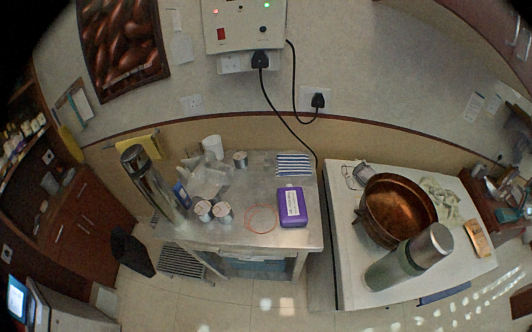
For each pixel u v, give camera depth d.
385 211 0.560
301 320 1.053
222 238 0.511
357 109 0.609
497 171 0.724
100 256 0.864
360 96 0.560
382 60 0.425
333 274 0.548
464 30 0.132
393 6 0.230
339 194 0.646
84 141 0.586
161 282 1.123
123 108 0.515
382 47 0.383
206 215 0.511
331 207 0.631
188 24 0.307
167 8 0.204
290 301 1.135
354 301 0.418
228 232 0.525
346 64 0.462
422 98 0.510
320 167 0.885
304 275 1.256
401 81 0.475
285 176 0.678
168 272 0.981
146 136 0.607
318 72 0.499
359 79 0.503
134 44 0.290
